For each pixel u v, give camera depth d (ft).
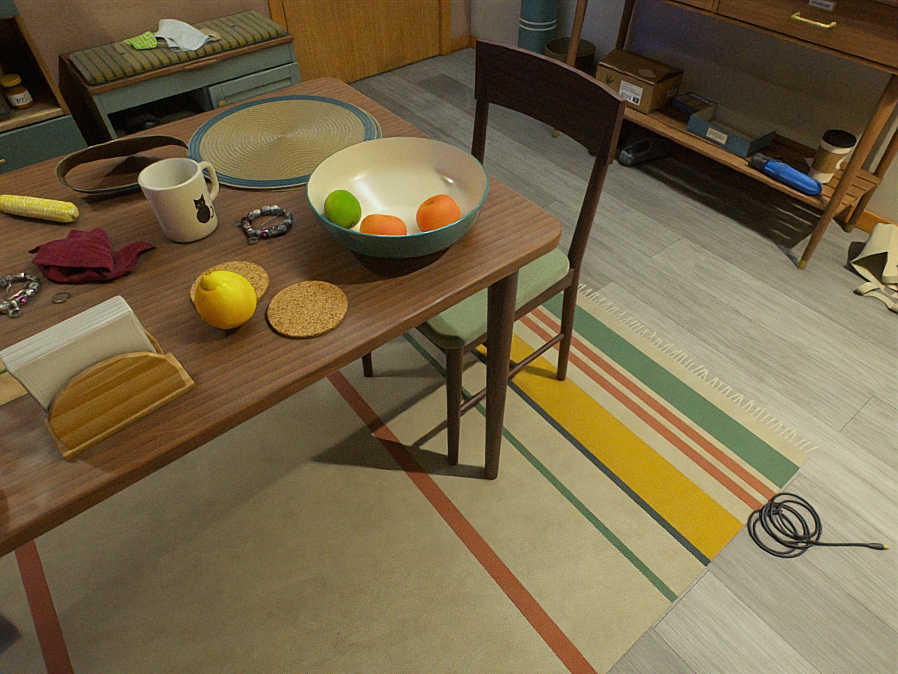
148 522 4.301
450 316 3.633
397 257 2.383
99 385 1.810
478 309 3.674
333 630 3.780
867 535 4.206
